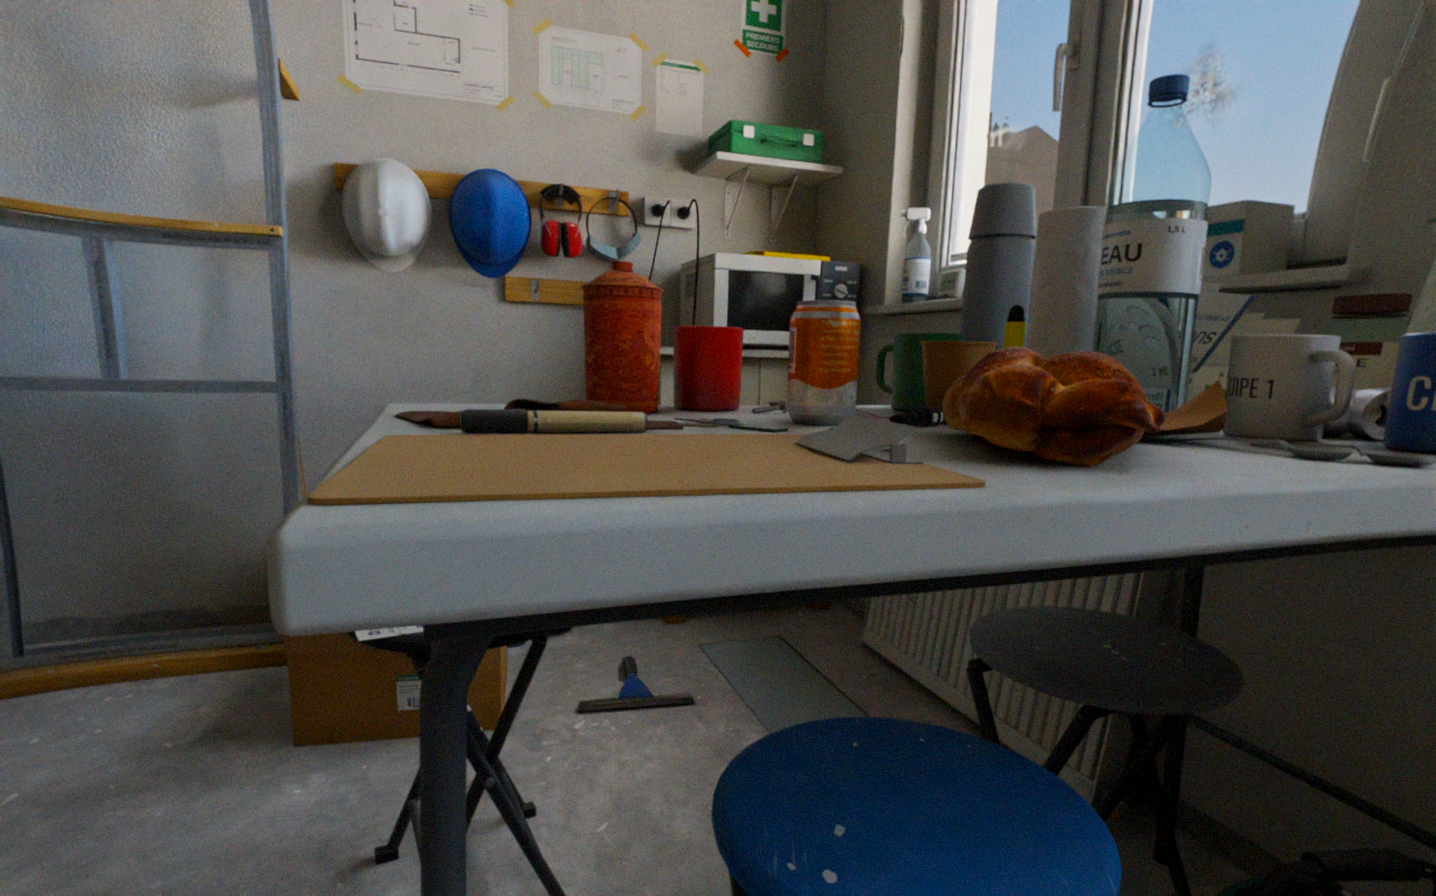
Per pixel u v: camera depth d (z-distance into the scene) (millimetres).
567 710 1705
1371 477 479
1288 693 1155
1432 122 1001
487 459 425
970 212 2229
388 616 285
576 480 367
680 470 406
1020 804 623
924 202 2166
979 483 396
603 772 1463
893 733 731
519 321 2280
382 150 2088
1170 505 416
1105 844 571
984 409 487
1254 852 1214
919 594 1857
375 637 924
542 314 2300
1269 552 526
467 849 1228
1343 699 1088
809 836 573
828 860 547
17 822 1309
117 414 1972
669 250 2403
